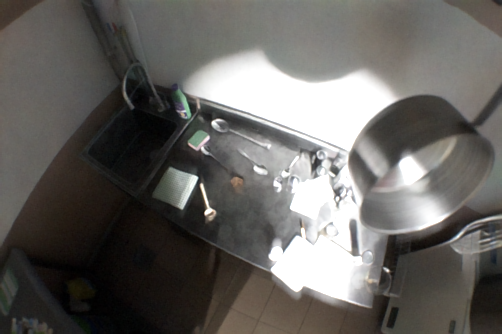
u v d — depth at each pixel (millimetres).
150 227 1681
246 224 836
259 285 1460
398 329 965
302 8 520
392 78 560
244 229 826
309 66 688
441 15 322
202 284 1461
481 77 360
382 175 200
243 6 589
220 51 799
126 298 1364
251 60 778
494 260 603
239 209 868
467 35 311
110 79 1149
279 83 817
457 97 460
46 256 991
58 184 1018
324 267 734
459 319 567
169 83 1132
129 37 913
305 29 576
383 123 224
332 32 543
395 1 370
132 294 1386
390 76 559
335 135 911
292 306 1372
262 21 613
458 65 389
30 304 574
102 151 1154
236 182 885
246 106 1028
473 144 197
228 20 658
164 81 1135
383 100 644
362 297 669
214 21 681
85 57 904
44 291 652
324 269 730
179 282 1462
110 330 1028
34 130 764
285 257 751
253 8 583
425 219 282
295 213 856
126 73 784
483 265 605
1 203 640
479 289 524
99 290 1263
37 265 859
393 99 618
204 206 874
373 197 346
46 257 991
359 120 774
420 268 1088
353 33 512
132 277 1457
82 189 1229
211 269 1522
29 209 830
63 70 808
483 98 396
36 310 567
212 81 976
